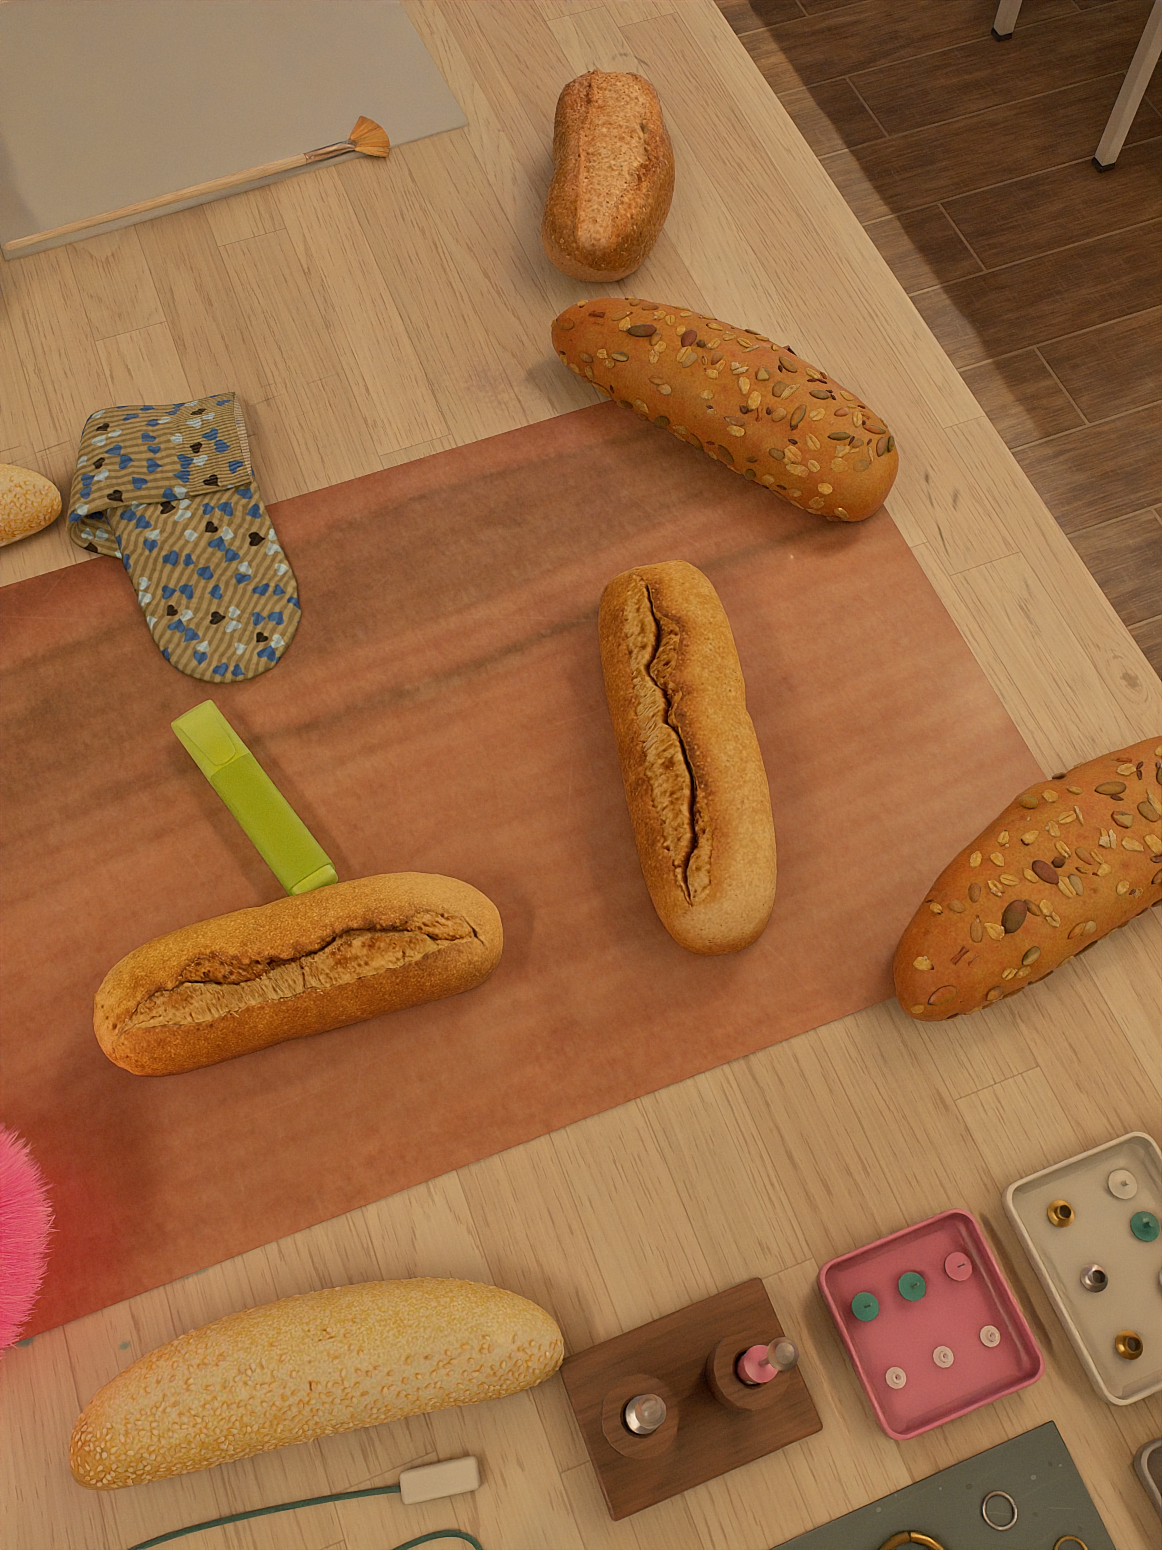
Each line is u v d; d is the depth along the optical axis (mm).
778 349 726
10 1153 528
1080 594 709
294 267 809
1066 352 1953
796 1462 535
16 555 720
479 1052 604
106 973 620
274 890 637
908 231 2056
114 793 659
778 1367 419
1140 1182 579
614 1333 555
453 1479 525
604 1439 528
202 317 792
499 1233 572
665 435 753
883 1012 613
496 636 697
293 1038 591
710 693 626
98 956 623
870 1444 537
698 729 617
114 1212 575
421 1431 540
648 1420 411
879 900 635
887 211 2074
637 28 901
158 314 793
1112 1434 539
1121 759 622
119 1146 586
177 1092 596
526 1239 571
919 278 2015
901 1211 576
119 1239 570
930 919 593
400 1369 512
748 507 731
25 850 646
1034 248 2040
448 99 872
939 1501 527
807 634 697
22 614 703
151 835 649
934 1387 544
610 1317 558
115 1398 512
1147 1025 610
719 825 598
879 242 2046
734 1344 505
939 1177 582
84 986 617
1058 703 681
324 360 778
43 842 648
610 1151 587
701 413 717
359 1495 528
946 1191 579
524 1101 595
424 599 707
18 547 723
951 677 686
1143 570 1791
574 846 647
